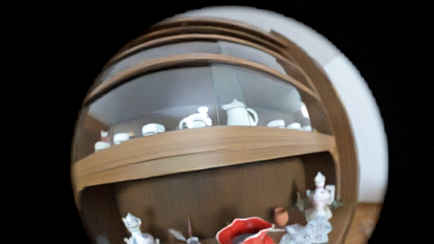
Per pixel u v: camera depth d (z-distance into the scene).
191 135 0.163
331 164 0.436
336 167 0.394
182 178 0.427
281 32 0.348
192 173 0.443
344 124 0.301
